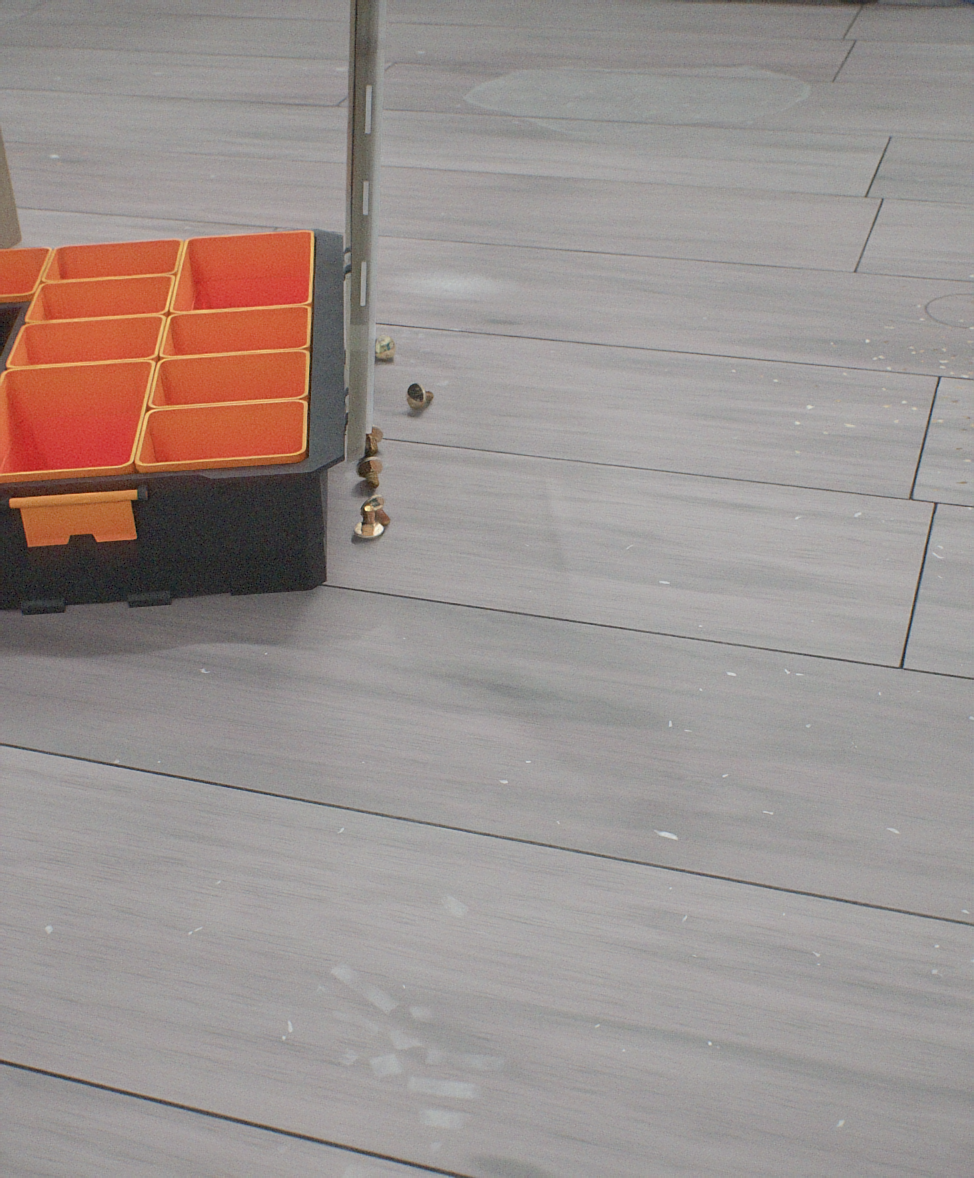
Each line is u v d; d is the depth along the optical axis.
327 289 1.252
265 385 1.155
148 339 1.217
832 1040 0.722
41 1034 0.744
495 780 0.885
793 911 0.791
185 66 2.182
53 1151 0.689
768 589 1.035
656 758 0.895
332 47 2.235
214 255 1.354
